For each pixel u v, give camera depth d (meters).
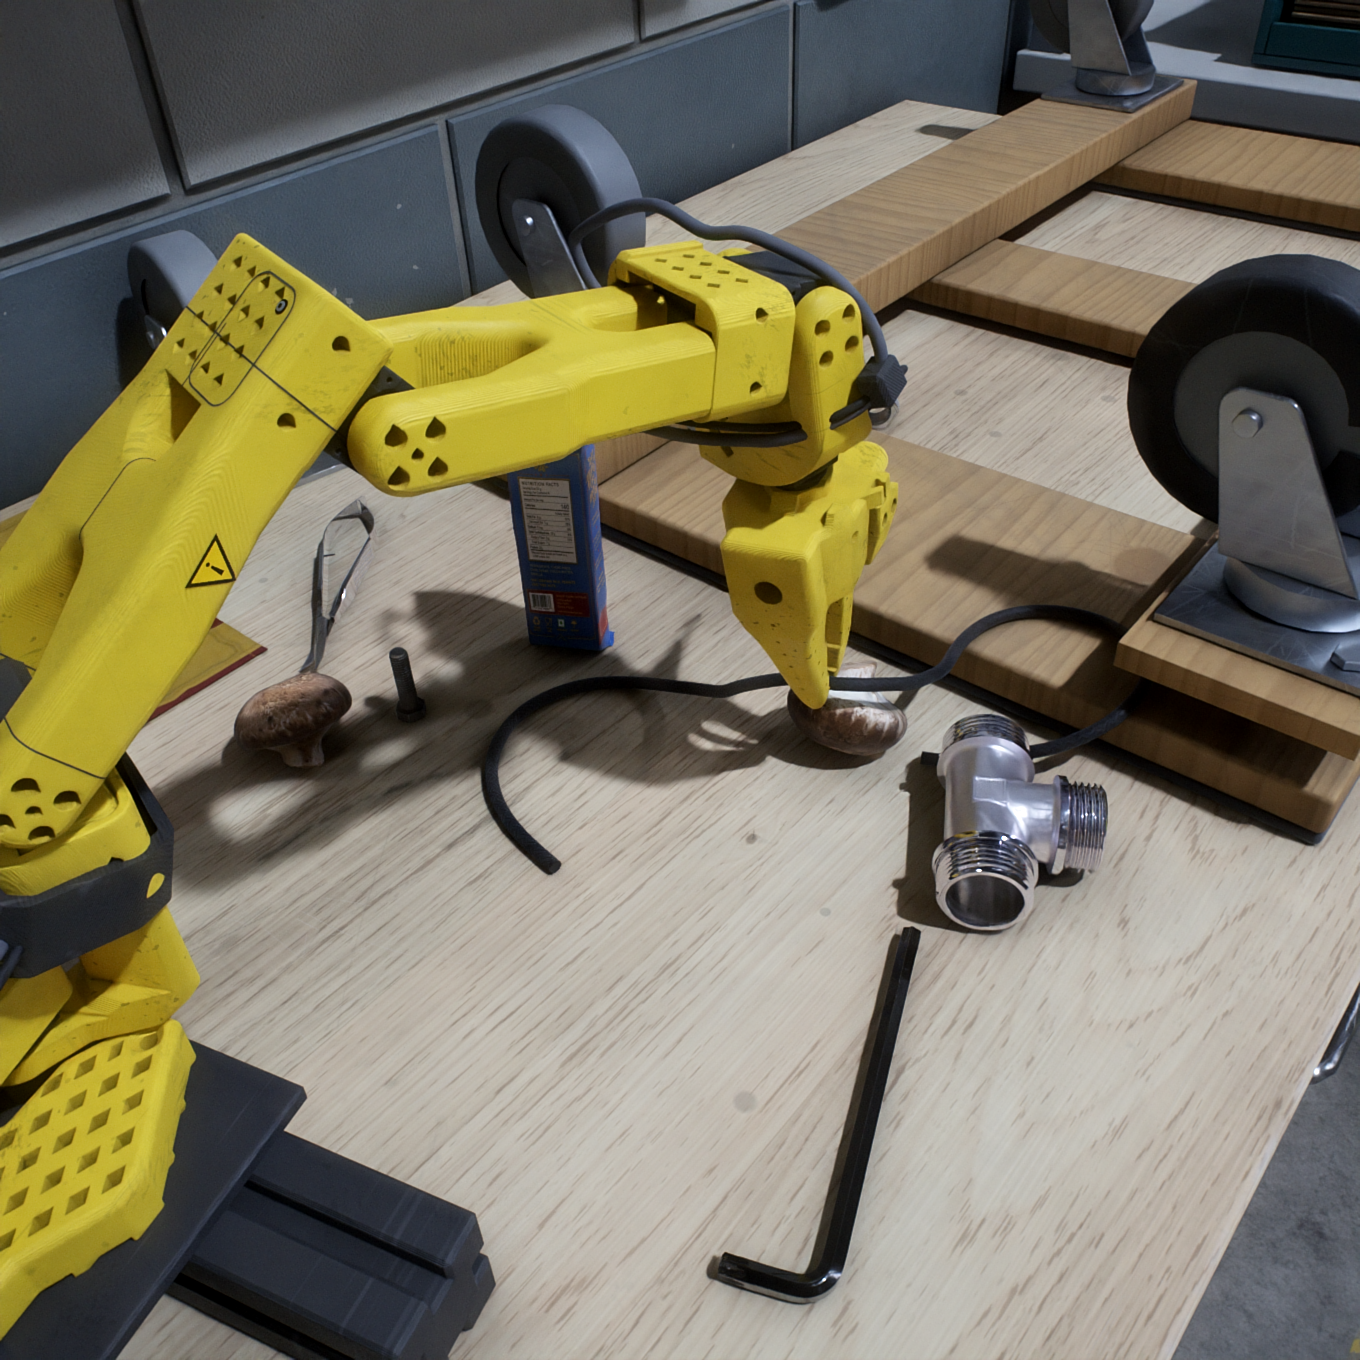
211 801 0.511
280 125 0.753
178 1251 0.318
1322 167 0.968
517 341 0.332
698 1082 0.401
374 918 0.460
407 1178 0.380
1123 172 0.998
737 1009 0.422
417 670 0.572
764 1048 0.410
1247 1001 0.416
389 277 0.859
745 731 0.530
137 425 0.286
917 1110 0.390
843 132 1.172
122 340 0.729
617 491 0.639
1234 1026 0.409
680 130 1.029
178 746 0.538
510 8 0.850
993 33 1.352
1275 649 0.461
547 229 0.631
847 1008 0.421
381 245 0.843
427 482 0.294
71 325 0.703
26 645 0.304
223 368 0.272
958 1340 0.337
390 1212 0.330
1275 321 0.431
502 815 0.490
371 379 0.279
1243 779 0.471
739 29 1.037
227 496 0.270
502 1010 0.426
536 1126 0.392
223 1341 0.345
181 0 0.680
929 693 0.544
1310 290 0.419
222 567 0.275
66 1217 0.308
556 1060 0.410
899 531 0.599
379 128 0.814
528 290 0.676
